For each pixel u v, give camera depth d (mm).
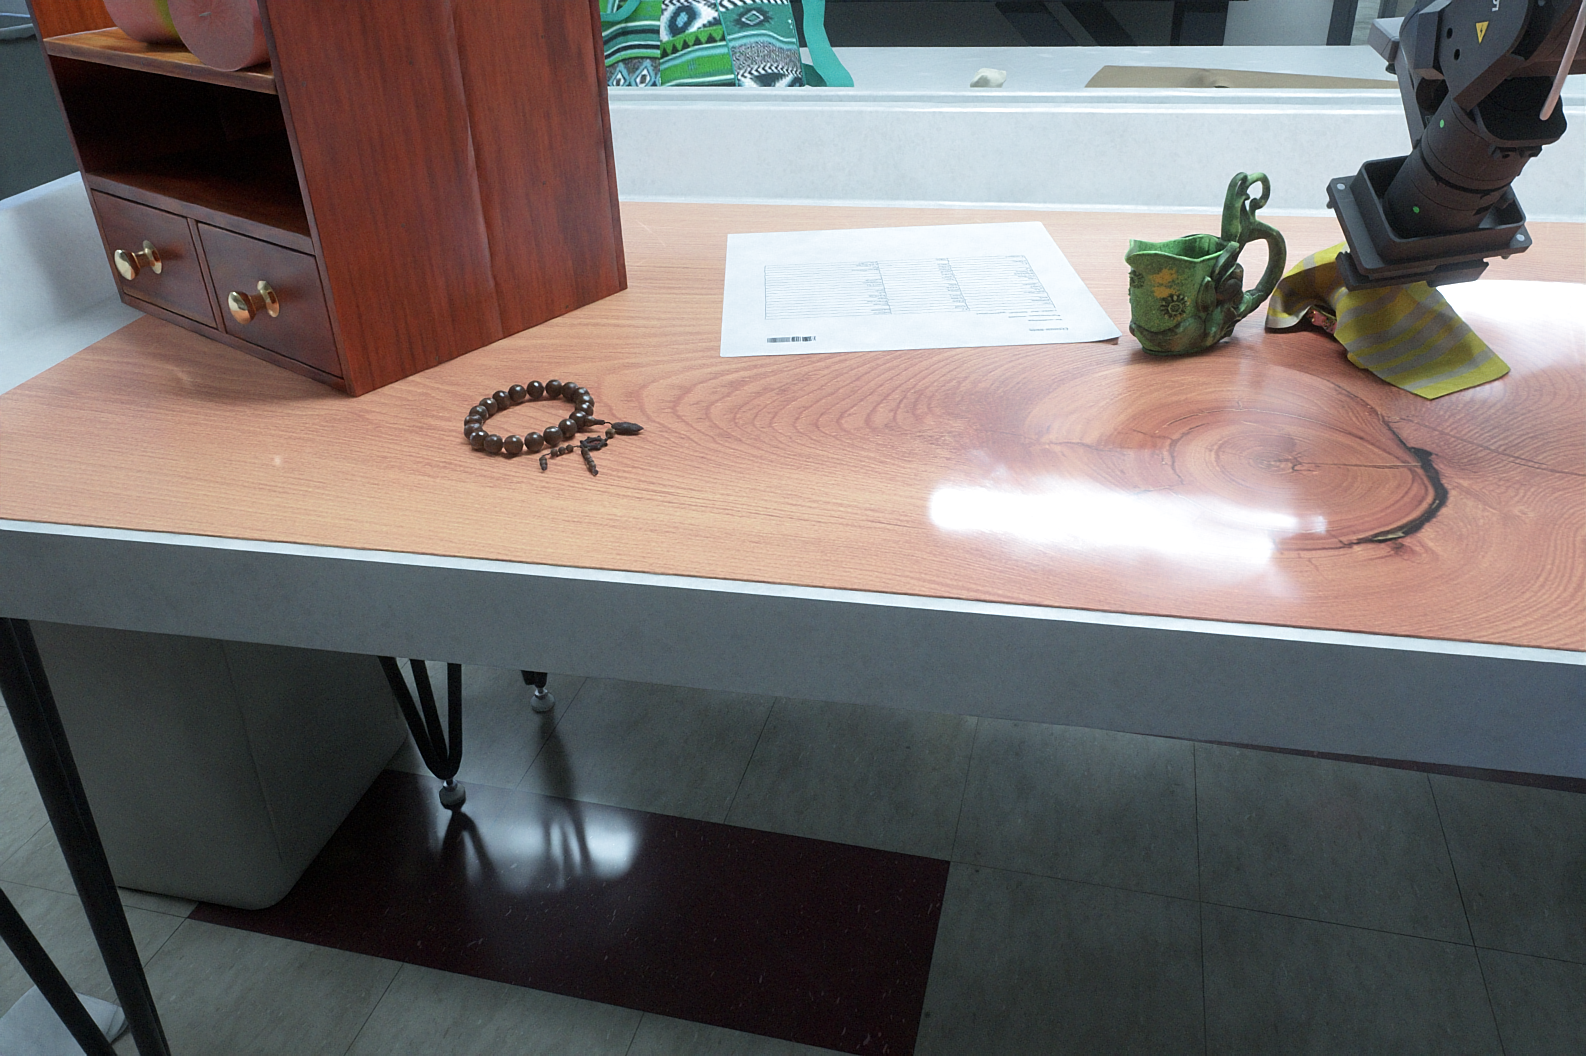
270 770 1492
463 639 655
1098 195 1149
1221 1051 1324
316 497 705
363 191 784
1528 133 660
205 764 1405
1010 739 1776
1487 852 1556
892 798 1679
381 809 1698
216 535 672
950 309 926
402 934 1505
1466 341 801
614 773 1744
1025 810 1650
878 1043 1348
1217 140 1126
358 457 748
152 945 1505
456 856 1615
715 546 642
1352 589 586
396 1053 1360
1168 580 599
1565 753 552
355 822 1677
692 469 718
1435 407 753
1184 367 819
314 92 739
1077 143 1150
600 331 915
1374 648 550
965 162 1172
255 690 1442
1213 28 2655
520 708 1879
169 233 900
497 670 1965
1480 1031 1334
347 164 770
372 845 1638
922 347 864
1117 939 1459
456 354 879
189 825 1474
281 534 669
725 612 613
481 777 1747
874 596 599
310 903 1554
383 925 1519
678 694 1895
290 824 1550
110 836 1528
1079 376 812
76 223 1031
